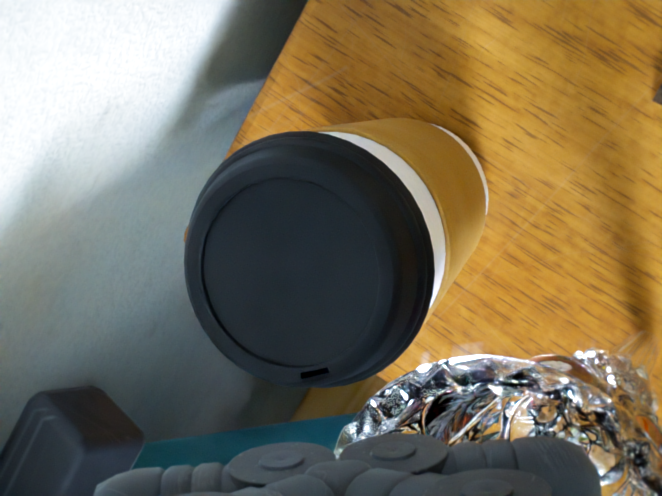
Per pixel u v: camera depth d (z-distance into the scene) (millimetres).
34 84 476
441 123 542
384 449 268
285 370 455
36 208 531
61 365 647
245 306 459
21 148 494
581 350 542
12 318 570
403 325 451
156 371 774
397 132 490
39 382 636
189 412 881
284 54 556
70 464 495
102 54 505
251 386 980
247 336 460
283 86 557
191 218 468
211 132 639
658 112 519
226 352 461
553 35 525
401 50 542
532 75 529
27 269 556
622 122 523
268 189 451
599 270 535
